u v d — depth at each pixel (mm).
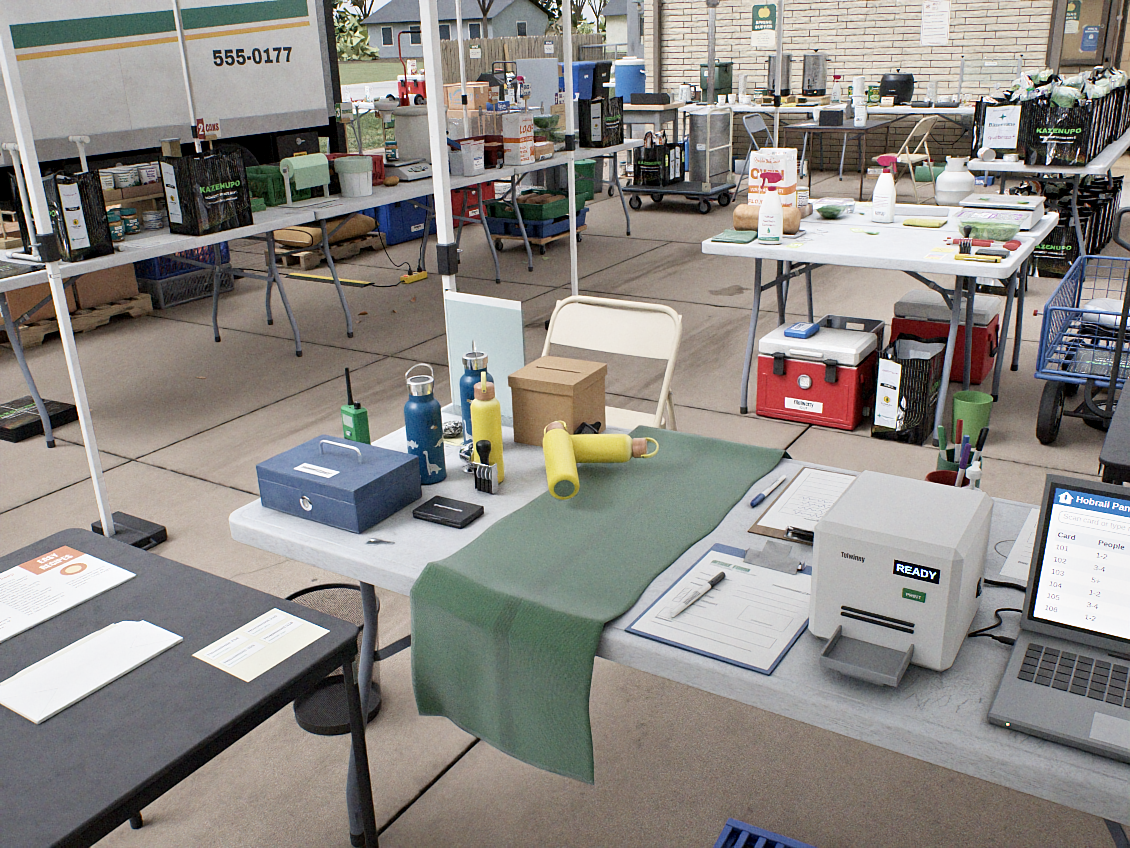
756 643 1481
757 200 4479
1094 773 1212
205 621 1653
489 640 1611
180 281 6626
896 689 1374
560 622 1551
